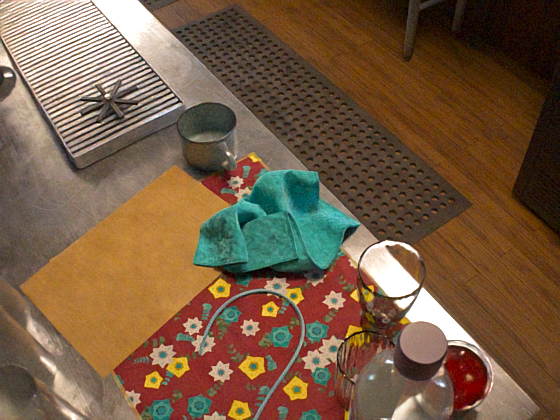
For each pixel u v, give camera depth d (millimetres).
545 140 1777
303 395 711
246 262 800
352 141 2220
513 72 2460
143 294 802
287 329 766
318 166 2163
